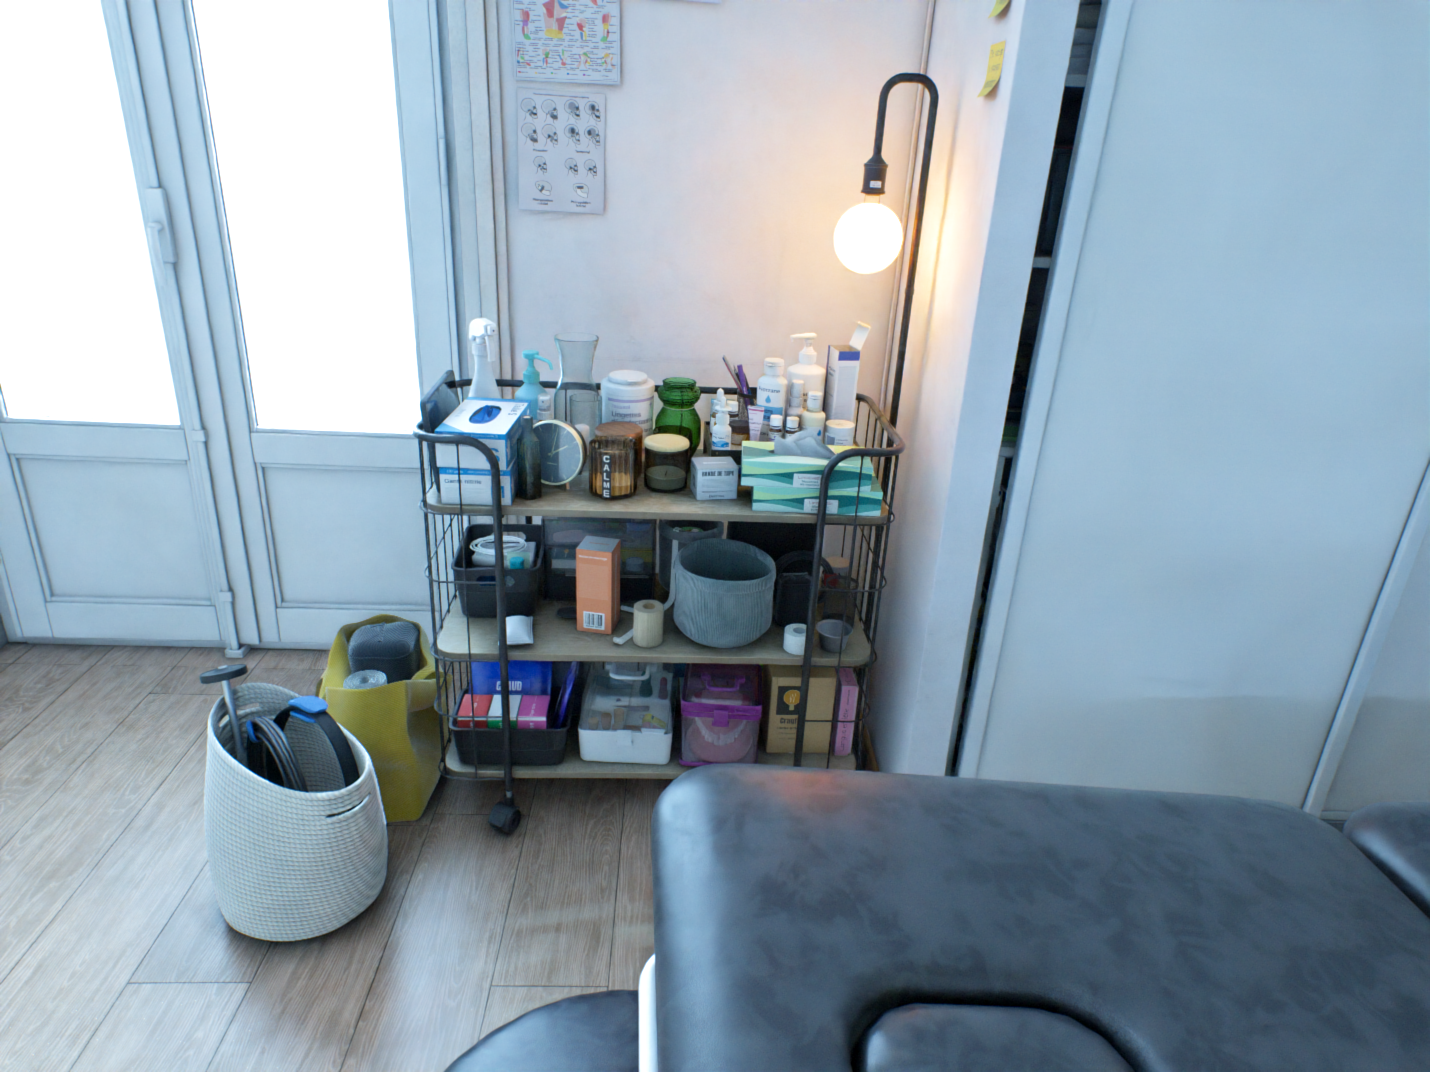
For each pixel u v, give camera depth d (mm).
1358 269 1580
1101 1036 688
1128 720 1913
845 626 1887
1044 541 1755
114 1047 1463
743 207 2034
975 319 1565
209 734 1648
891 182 2023
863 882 761
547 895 1771
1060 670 1864
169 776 2036
